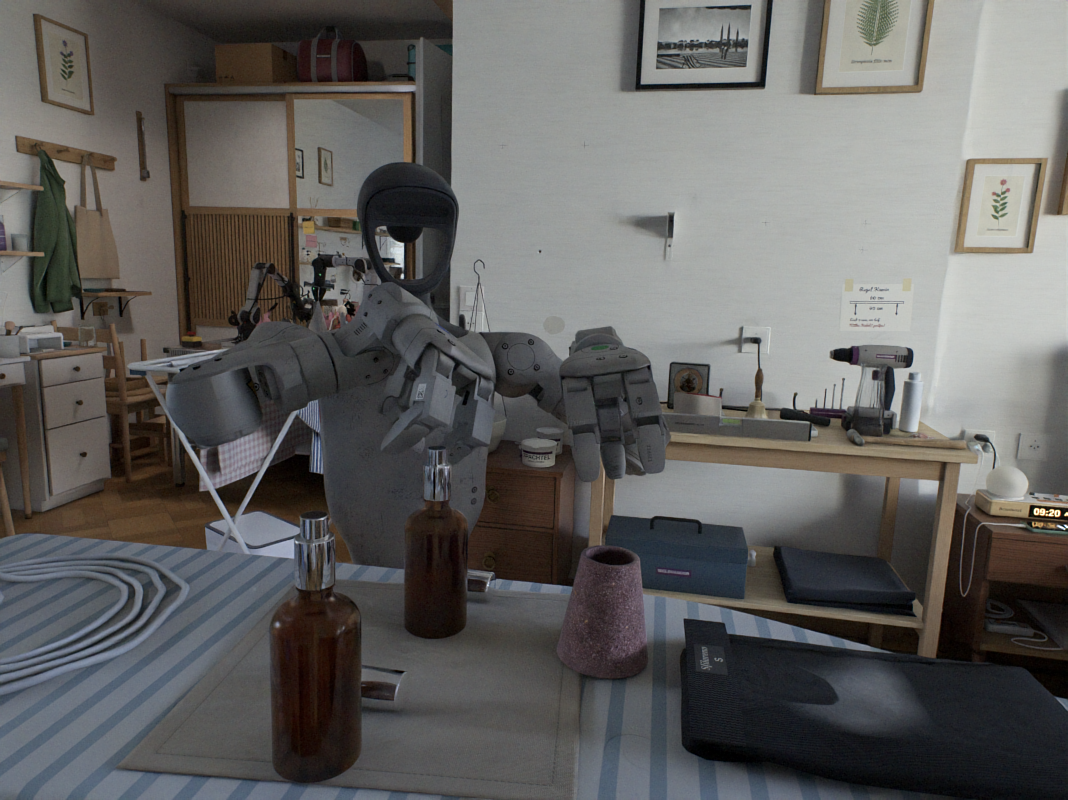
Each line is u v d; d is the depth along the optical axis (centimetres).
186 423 64.0
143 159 458.8
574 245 250.6
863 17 221.3
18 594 67.6
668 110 237.8
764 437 197.1
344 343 69.4
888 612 202.2
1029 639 215.7
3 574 69.6
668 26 231.8
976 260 233.9
